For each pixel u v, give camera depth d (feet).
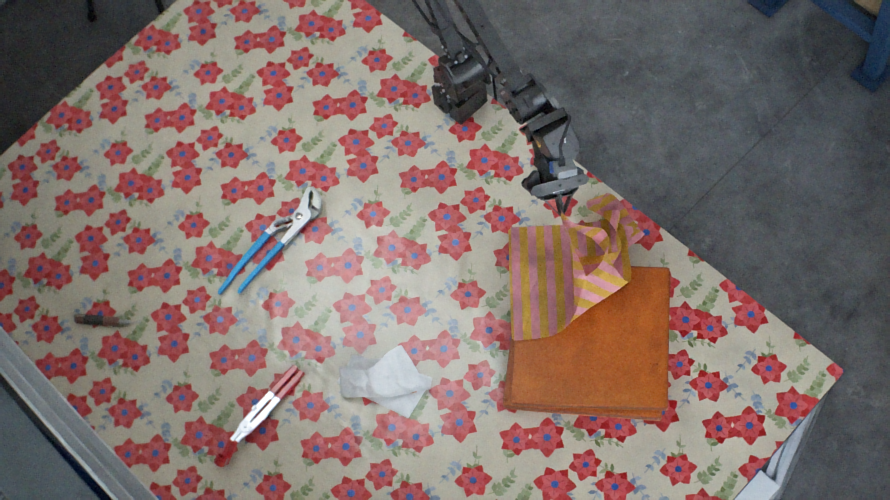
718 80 13.364
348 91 9.809
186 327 9.003
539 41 13.541
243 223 9.343
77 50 13.508
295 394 8.812
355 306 9.084
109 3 13.767
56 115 9.727
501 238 9.310
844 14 12.934
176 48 9.979
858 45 13.574
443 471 8.606
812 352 8.977
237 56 9.944
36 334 8.964
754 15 13.710
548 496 8.545
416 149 9.603
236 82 9.844
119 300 9.082
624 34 13.586
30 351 8.909
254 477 8.565
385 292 9.130
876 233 12.665
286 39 10.008
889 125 13.173
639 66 13.423
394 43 9.991
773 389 8.865
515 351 8.791
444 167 9.542
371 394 8.723
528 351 8.792
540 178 8.527
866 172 12.943
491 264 9.226
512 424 8.746
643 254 9.269
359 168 9.535
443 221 9.361
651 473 8.617
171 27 10.064
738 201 12.790
